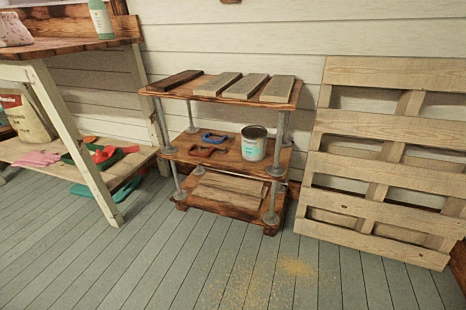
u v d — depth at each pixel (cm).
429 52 69.9
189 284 85.7
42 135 135.4
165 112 123.0
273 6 77.7
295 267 90.2
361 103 85.1
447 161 79.6
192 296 82.0
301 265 90.8
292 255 94.9
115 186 102.8
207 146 101.0
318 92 88.4
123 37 101.3
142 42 103.8
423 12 65.4
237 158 91.8
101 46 82.5
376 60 66.2
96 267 92.6
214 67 98.1
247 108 103.6
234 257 94.8
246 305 78.9
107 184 102.0
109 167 113.8
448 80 62.2
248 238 102.7
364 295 80.7
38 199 129.3
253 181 118.5
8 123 159.9
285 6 76.5
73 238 105.3
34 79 67.8
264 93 66.9
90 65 123.3
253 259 93.8
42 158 120.1
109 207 101.5
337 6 71.6
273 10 78.4
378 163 77.5
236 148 98.8
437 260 83.8
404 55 72.5
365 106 85.2
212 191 114.8
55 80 140.8
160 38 99.5
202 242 101.6
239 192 114.8
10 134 178.1
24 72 67.6
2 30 70.1
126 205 123.2
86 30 108.1
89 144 128.2
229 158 91.9
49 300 82.1
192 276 88.3
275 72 90.0
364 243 91.9
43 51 65.3
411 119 68.9
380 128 73.0
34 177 147.8
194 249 98.6
